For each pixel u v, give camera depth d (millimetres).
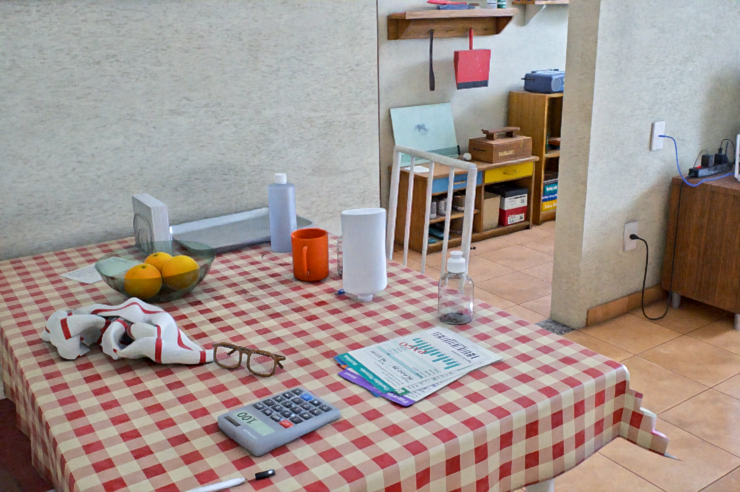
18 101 1688
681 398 2544
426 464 960
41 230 1788
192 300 1465
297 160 2140
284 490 881
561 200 3027
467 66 4210
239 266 1653
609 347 2933
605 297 3157
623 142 2960
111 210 1872
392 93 4082
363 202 2310
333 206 2251
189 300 1465
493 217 4325
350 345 1256
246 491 881
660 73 2982
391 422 1021
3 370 1364
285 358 1152
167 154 1918
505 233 4397
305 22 2043
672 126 3118
